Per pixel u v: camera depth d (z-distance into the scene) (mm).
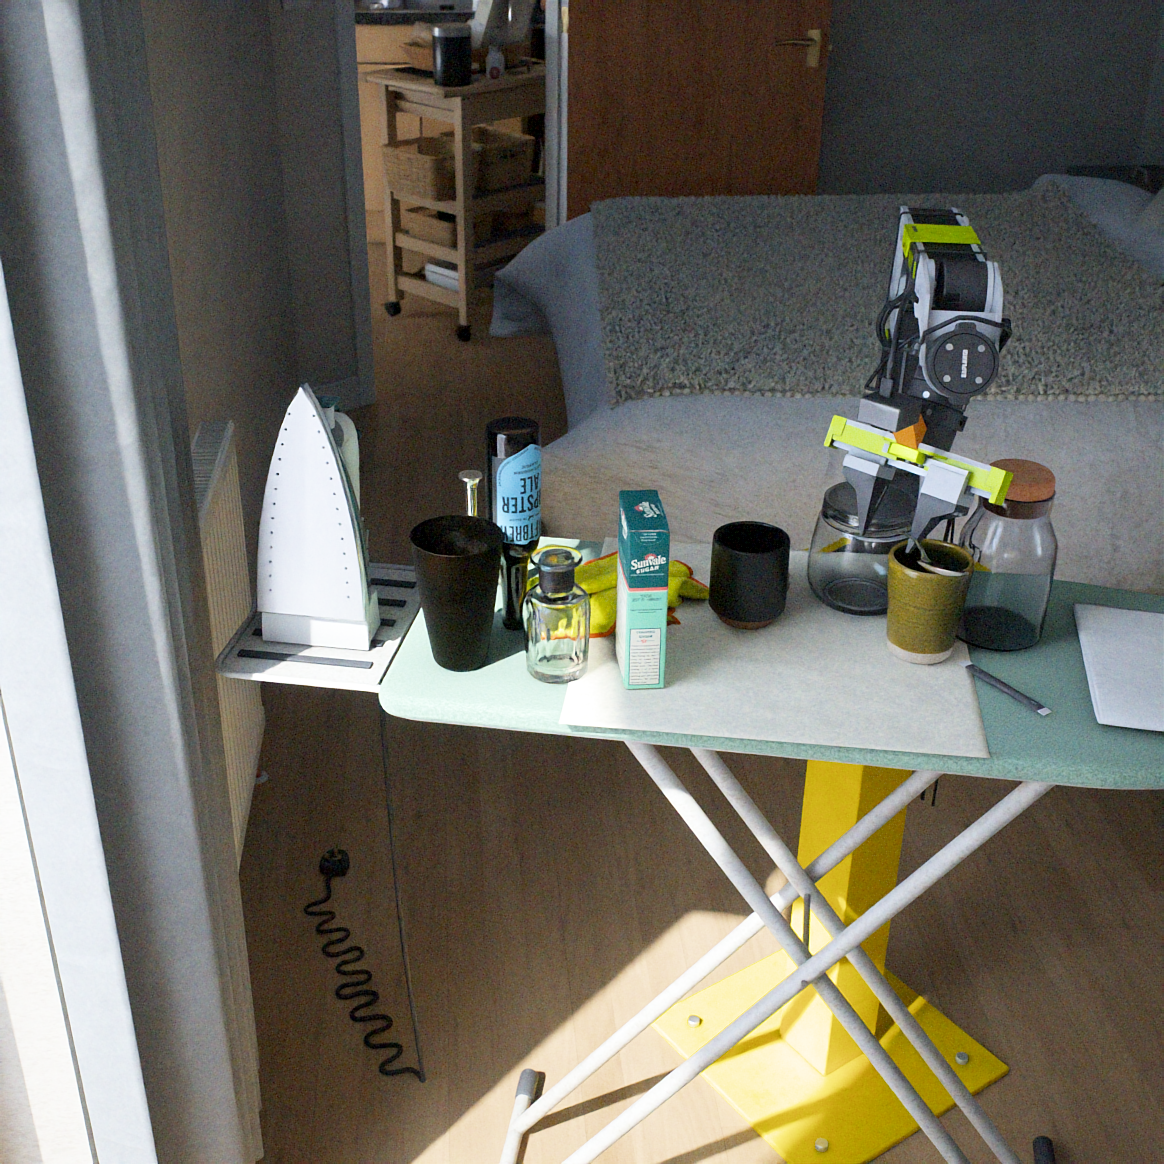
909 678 1485
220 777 1771
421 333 5168
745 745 1403
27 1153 1734
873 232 3828
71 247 1228
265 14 3807
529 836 2698
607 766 2894
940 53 4897
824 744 1380
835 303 3278
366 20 5682
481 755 2921
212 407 2784
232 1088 1704
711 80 4560
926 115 4988
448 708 1439
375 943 2444
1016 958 2431
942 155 5056
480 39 4860
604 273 3457
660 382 2783
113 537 1352
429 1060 2221
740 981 2358
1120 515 2775
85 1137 1730
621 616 1449
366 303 4424
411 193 4937
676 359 2900
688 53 4534
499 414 4510
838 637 1555
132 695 1430
